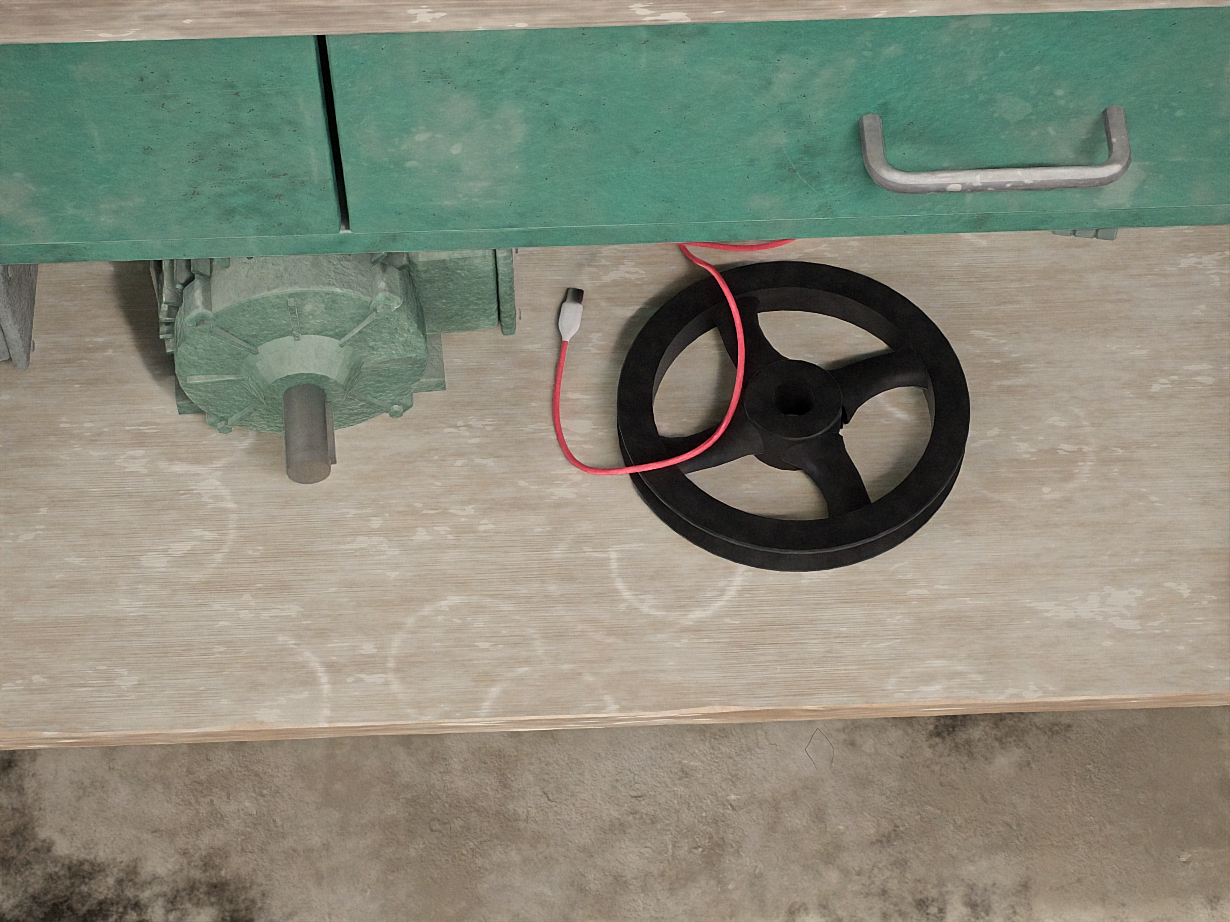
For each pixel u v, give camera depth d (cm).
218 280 149.9
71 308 166.0
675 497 155.0
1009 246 168.5
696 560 156.4
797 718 152.2
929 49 107.0
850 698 151.6
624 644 153.5
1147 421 161.5
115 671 152.6
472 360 163.9
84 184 111.7
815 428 157.3
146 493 158.9
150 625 154.1
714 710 151.3
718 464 157.5
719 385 162.9
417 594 155.2
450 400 162.4
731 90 108.5
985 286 166.9
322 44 121.1
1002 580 155.7
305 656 153.1
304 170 111.5
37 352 164.3
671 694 151.7
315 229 114.7
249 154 110.6
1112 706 152.5
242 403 155.8
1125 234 169.0
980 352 164.2
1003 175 108.3
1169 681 152.2
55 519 157.9
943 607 154.7
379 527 157.6
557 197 113.6
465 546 156.9
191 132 109.3
